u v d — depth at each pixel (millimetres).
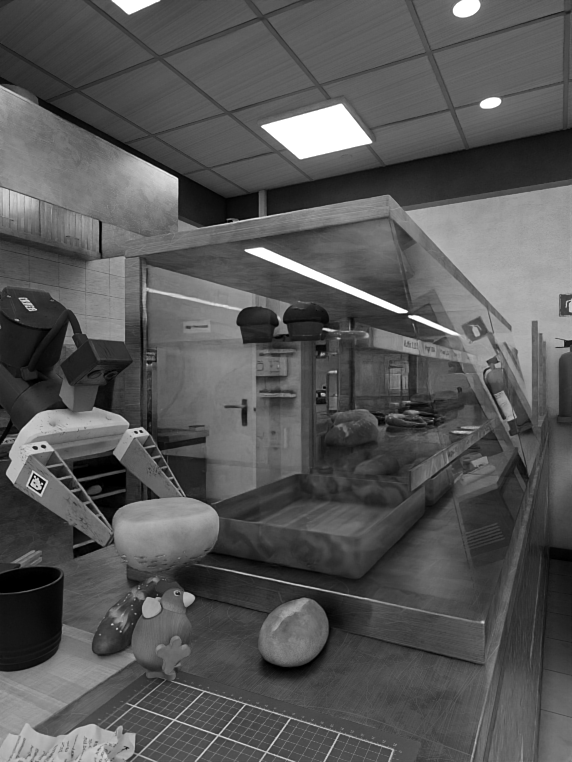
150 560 373
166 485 480
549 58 2673
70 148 2317
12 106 2072
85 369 432
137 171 2685
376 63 2709
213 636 656
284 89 2948
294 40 2523
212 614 718
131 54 2626
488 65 2730
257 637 653
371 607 648
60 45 2553
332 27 2431
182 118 3271
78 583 829
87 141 2401
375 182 4054
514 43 2552
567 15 2353
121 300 3577
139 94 2994
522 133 3491
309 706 515
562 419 3272
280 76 2822
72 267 3218
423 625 618
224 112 3195
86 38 2502
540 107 3157
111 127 3384
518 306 3574
